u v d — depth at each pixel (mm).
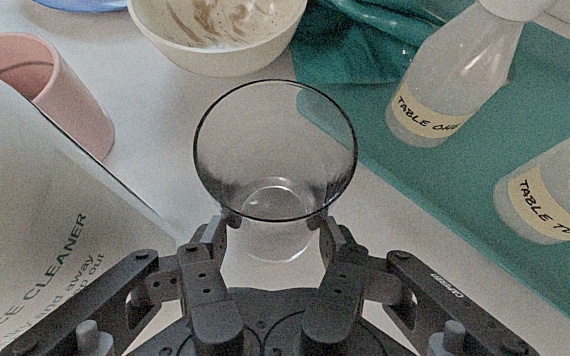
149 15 270
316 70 267
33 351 76
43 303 100
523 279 198
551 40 303
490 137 274
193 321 76
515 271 200
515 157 265
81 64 302
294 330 85
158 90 290
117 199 132
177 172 253
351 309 81
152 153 260
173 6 298
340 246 132
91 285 103
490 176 257
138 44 316
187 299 88
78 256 105
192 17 310
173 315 206
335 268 106
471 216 241
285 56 313
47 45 202
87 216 107
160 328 203
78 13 334
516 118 284
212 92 291
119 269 112
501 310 213
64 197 95
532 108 290
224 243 167
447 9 344
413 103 228
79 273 109
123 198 142
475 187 252
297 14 242
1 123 78
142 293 119
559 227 200
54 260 95
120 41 317
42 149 89
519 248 231
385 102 288
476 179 255
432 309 98
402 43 290
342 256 124
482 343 80
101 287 102
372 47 288
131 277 107
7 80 230
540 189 199
